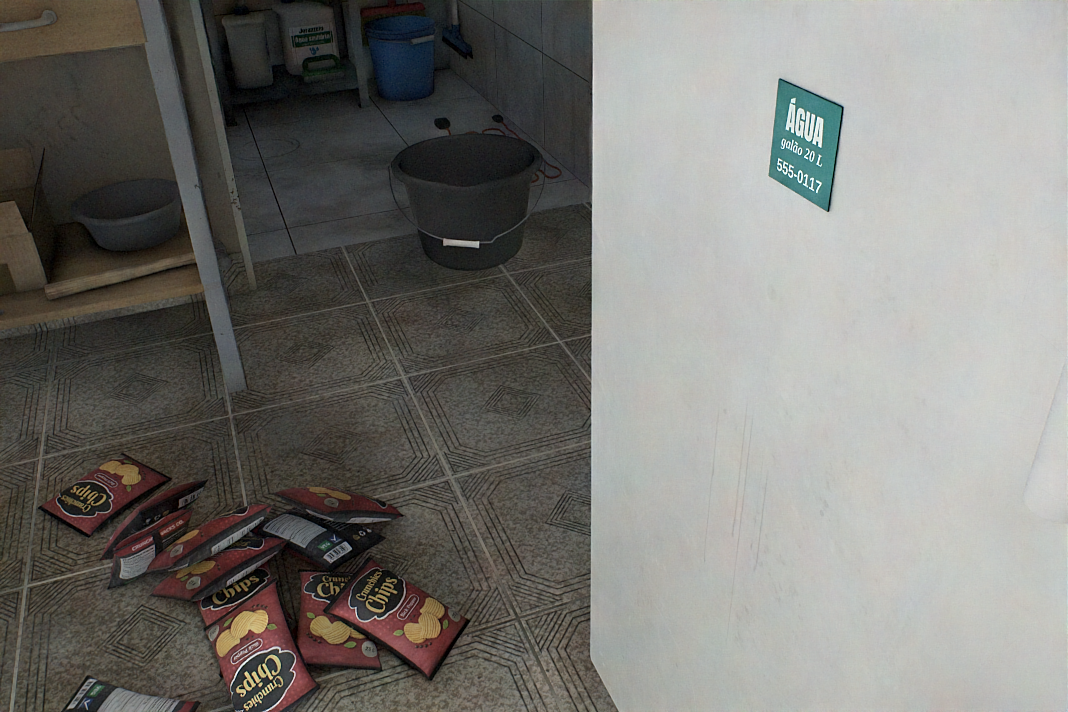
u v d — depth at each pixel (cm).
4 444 167.2
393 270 222.1
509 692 119.2
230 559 127.5
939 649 50.8
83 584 137.2
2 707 118.7
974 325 43.4
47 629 129.8
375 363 187.1
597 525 103.2
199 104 191.5
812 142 51.9
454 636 125.9
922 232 45.4
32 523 149.0
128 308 206.3
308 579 129.6
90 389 181.8
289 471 158.7
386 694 119.4
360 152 292.6
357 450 163.1
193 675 122.6
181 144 153.8
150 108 188.5
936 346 46.1
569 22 250.2
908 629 53.2
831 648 61.6
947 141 42.5
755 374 63.6
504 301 207.6
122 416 173.7
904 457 50.3
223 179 200.8
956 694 50.2
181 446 165.4
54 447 166.0
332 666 120.1
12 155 178.2
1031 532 42.7
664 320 75.6
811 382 57.4
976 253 42.3
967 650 48.6
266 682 114.5
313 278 219.8
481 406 173.5
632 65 71.2
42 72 178.1
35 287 166.4
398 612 123.2
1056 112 36.7
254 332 199.0
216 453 163.4
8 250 161.6
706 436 72.8
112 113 186.3
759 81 55.7
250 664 116.0
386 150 293.5
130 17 141.9
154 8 142.5
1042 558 42.3
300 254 231.0
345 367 186.2
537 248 230.1
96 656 125.6
